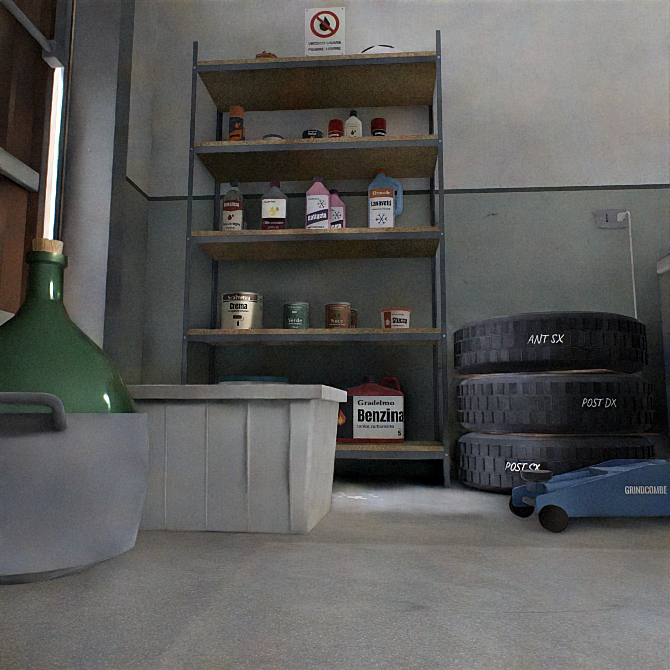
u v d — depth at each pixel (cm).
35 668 59.8
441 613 76.6
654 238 248.3
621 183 252.4
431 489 200.3
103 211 194.0
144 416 102.2
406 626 71.9
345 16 272.1
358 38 270.3
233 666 60.4
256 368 254.5
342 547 113.8
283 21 274.3
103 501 90.2
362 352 251.8
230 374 255.1
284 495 125.5
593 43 261.3
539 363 182.9
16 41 179.9
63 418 84.8
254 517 126.2
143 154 262.2
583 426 176.8
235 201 237.4
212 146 228.5
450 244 254.8
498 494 188.7
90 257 192.4
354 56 228.7
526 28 264.6
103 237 192.9
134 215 252.2
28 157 186.4
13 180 176.0
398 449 208.6
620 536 125.0
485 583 90.2
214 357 256.0
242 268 260.7
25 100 185.0
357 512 153.7
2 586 87.7
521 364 185.4
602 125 256.3
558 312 184.6
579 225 251.5
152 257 264.6
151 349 259.2
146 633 69.3
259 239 222.3
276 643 66.5
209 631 70.0
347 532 128.1
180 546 114.1
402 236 218.2
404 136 223.1
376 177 238.5
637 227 249.5
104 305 189.8
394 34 269.1
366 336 214.5
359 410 222.0
